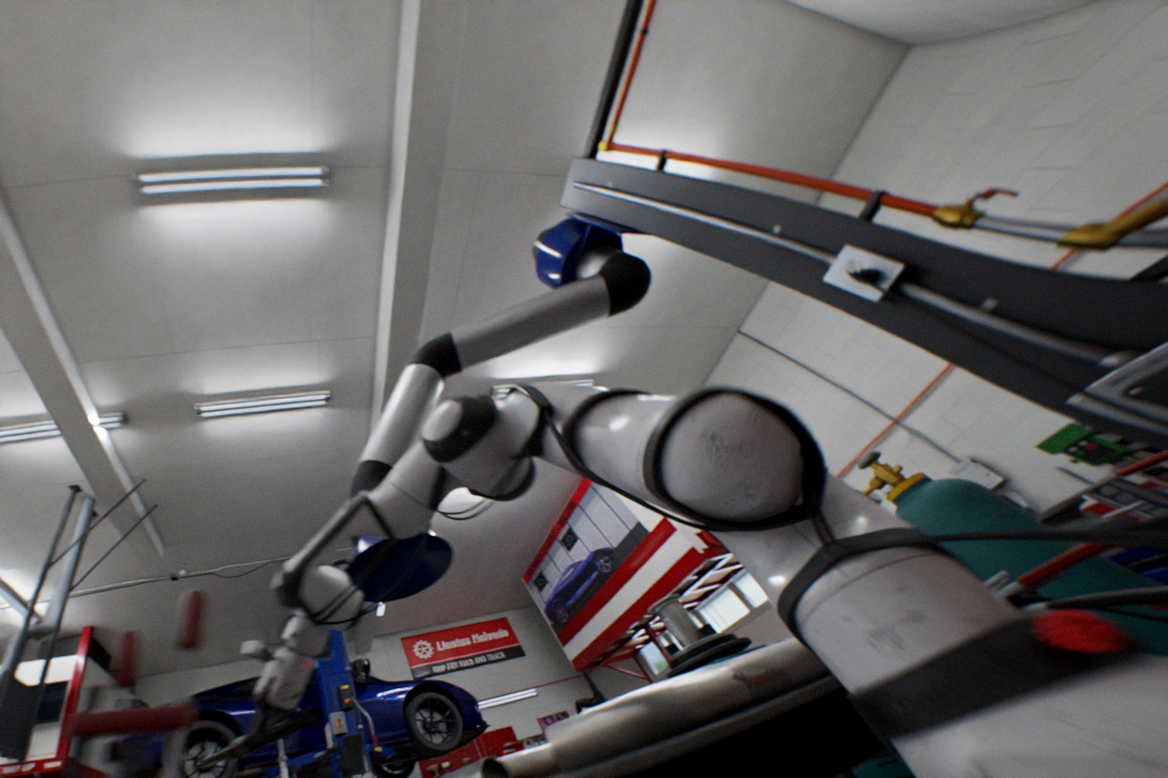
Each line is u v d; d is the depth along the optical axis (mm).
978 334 503
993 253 2151
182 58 1934
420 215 2529
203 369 3314
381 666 7430
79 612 5426
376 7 1922
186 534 4727
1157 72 1654
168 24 1813
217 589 5676
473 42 2102
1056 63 1835
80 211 2348
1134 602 264
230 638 6812
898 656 209
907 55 2296
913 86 2310
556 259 1351
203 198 2456
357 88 2191
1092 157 1785
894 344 2815
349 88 2184
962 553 632
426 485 662
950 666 186
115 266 2624
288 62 2042
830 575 248
